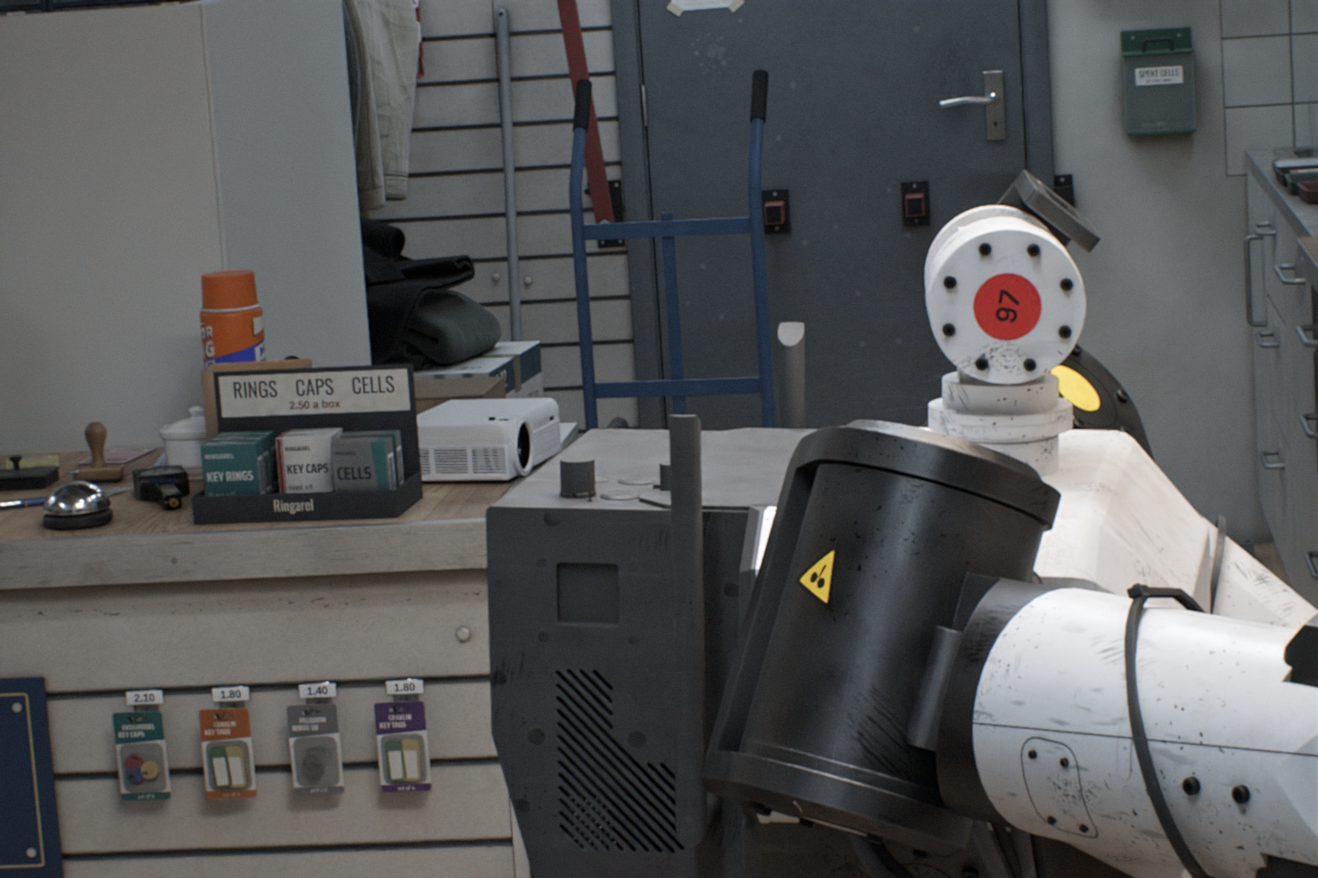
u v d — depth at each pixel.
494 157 7.614
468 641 4.011
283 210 5.182
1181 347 7.529
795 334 1.643
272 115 5.136
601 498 1.462
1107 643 1.174
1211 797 1.123
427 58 7.591
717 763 1.316
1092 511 1.409
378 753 4.002
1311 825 1.093
